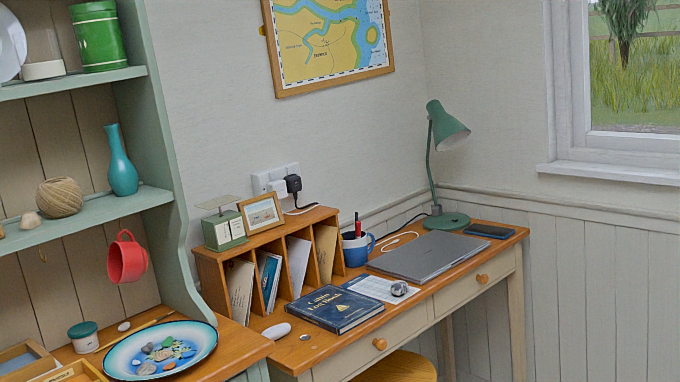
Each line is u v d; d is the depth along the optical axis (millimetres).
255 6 1633
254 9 1632
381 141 2020
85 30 1160
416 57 2089
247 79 1643
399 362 1867
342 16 1829
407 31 2044
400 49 2031
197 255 1532
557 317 2004
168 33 1476
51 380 1176
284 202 1775
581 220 1843
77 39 1178
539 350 2095
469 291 1785
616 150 1768
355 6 1860
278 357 1385
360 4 1872
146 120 1281
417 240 1911
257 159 1694
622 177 1691
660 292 1725
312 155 1827
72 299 1353
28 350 1272
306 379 1387
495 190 2026
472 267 1746
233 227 1520
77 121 1318
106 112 1358
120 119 1377
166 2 1464
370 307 1522
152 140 1287
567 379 2043
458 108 2069
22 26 1222
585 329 1940
